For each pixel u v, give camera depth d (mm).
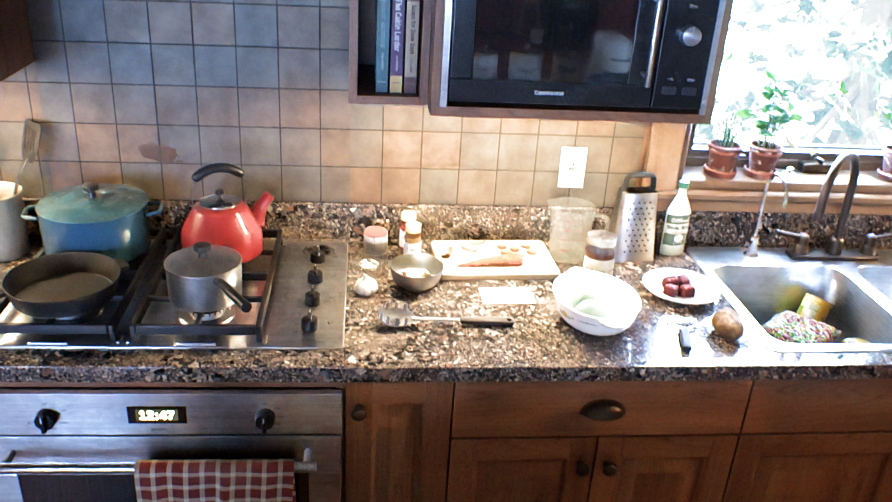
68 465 1638
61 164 2075
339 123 2092
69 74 1981
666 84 1699
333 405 1694
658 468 1877
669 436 1836
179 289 1707
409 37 1740
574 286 1911
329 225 2198
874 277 2250
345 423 1744
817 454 1900
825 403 1834
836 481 1942
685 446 1852
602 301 1941
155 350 1673
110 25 1941
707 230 2303
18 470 1625
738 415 1827
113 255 1886
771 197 2264
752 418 1834
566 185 2213
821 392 1820
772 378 1762
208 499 1697
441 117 2109
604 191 2236
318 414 1701
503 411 1765
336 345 1718
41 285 1786
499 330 1823
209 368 1630
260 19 1966
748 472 1902
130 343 1680
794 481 1929
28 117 2017
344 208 2181
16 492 1722
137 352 1662
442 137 2132
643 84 1695
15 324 1644
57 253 1833
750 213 2291
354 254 2134
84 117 2029
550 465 1849
